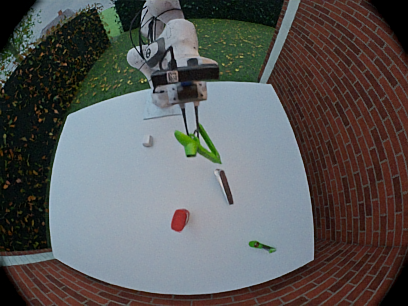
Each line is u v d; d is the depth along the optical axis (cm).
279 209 59.0
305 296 27.8
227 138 71.6
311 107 93.9
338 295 15.9
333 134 73.2
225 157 68.1
